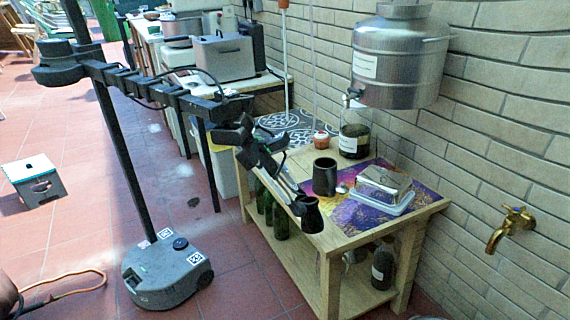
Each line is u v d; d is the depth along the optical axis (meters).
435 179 1.120
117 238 1.880
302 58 1.696
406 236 1.194
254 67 1.807
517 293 0.962
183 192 2.234
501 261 0.977
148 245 1.590
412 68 0.828
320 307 1.171
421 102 0.882
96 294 1.557
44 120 3.487
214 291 1.542
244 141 0.790
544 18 0.733
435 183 1.125
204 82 1.820
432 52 0.814
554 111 0.755
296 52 1.734
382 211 1.038
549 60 0.739
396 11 0.817
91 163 2.640
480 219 1.005
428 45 0.803
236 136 0.725
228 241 1.815
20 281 1.659
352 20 1.272
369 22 0.865
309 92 1.725
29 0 7.564
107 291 1.568
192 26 1.998
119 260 1.735
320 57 1.543
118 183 2.369
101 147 2.874
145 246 1.585
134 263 1.497
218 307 1.468
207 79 1.727
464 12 0.868
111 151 2.800
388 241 1.221
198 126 1.719
